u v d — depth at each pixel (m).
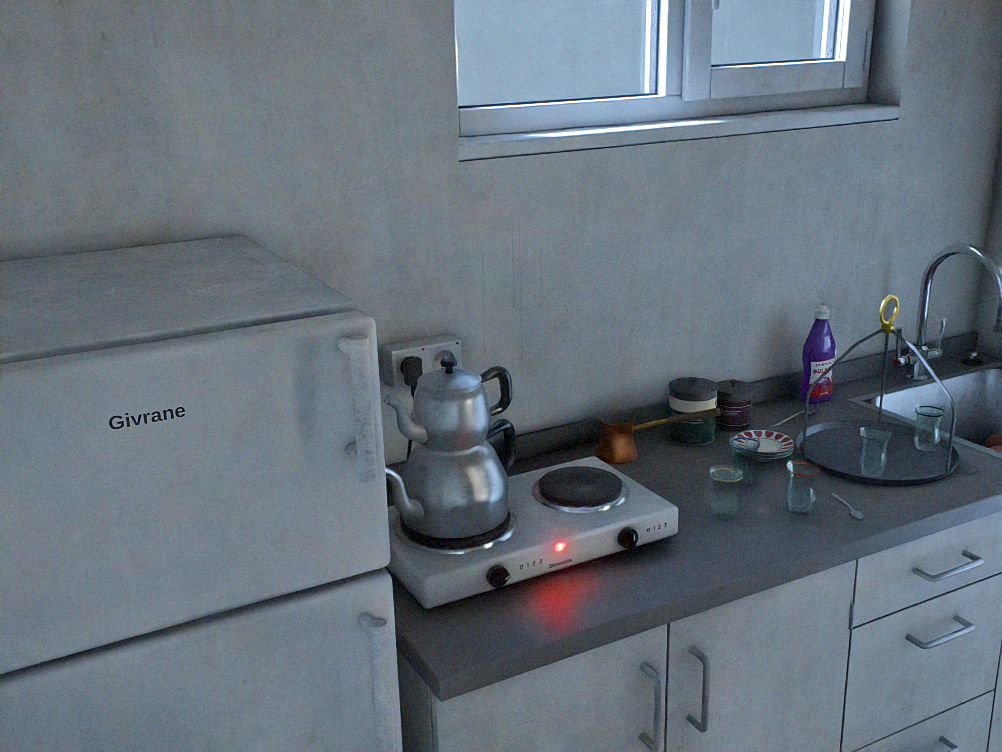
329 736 1.361
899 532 1.814
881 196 2.417
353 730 1.376
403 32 1.771
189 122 1.647
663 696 1.673
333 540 1.284
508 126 2.019
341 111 1.757
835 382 2.497
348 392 1.239
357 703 1.368
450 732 1.482
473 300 1.977
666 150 2.095
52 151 1.566
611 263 2.107
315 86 1.725
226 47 1.643
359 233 1.831
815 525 1.820
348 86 1.751
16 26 1.502
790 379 2.423
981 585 2.009
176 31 1.602
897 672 1.957
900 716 2.000
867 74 2.421
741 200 2.223
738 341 2.329
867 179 2.381
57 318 1.237
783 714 1.830
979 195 2.575
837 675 1.873
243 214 1.726
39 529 1.111
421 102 1.820
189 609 1.218
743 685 1.759
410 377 1.884
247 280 1.400
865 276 2.464
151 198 1.650
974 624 2.034
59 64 1.540
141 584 1.182
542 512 1.741
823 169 2.309
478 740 1.511
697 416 2.006
